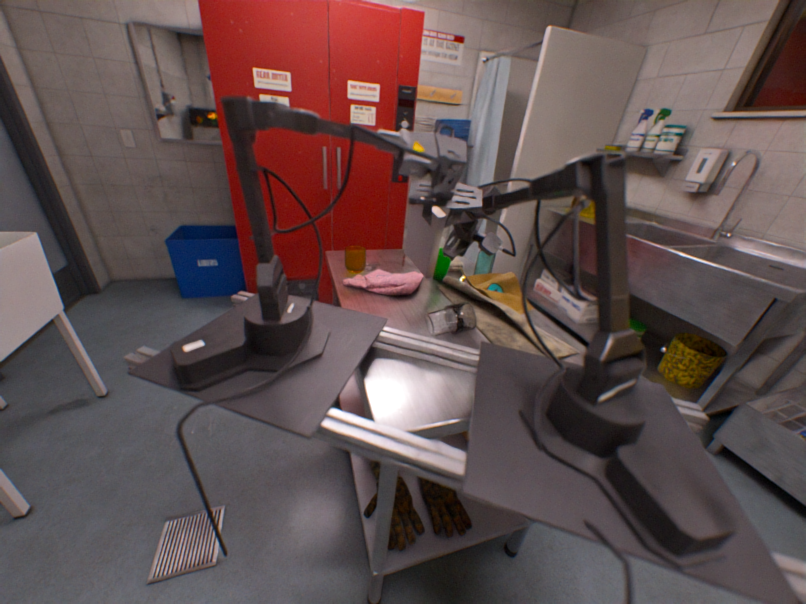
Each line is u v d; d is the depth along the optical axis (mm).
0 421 1463
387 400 615
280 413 511
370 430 507
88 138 2238
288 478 1335
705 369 1682
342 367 620
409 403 612
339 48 1821
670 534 362
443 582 1066
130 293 2566
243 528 1159
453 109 2852
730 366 1444
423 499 1061
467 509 1044
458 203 653
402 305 957
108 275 2693
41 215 2139
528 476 448
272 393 547
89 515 1157
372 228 2414
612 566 1146
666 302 1664
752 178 1711
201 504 1219
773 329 1416
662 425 553
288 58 1777
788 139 1613
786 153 1623
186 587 1002
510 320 906
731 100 1826
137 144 2331
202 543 1107
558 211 2375
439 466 458
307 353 636
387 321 790
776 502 1414
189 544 1100
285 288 650
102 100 2164
